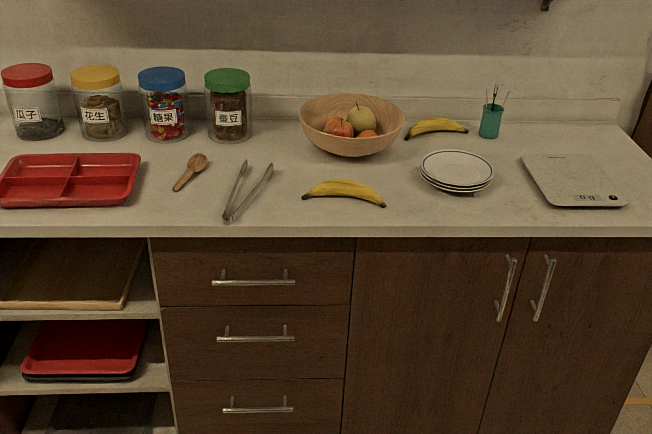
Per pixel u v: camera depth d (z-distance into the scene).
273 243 1.259
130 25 1.472
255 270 1.295
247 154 1.444
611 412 1.627
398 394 1.542
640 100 1.658
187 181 1.333
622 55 1.584
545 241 1.295
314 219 1.233
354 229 1.226
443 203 1.301
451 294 1.364
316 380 1.496
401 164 1.434
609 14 1.523
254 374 1.472
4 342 1.579
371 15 1.490
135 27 1.475
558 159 1.446
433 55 1.555
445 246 1.288
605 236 1.271
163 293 1.316
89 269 1.496
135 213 1.225
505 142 1.549
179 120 1.475
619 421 1.915
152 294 1.437
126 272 1.492
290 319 1.379
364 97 1.546
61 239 1.591
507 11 1.504
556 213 1.287
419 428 1.621
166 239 1.238
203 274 1.293
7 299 1.399
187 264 1.276
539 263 1.328
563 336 1.458
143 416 1.736
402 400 1.555
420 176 1.392
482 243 1.289
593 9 1.514
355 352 1.450
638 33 1.554
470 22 1.513
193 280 1.301
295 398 1.528
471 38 1.536
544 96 1.635
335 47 1.529
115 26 1.471
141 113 1.581
